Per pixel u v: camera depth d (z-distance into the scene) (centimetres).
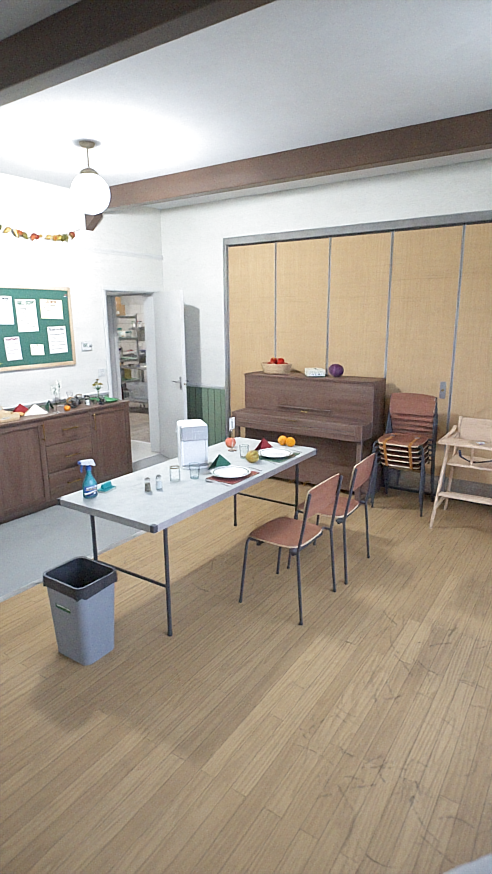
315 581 353.6
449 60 262.2
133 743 220.8
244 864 171.9
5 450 446.7
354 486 342.2
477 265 453.6
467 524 447.1
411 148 353.9
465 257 457.6
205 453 362.6
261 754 214.8
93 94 299.4
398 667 267.0
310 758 212.7
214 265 598.9
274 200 542.0
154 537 425.5
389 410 493.4
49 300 514.9
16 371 496.4
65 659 275.2
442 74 277.5
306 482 537.2
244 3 178.5
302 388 525.9
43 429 469.6
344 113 330.6
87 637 265.4
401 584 348.8
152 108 320.4
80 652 268.1
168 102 311.5
